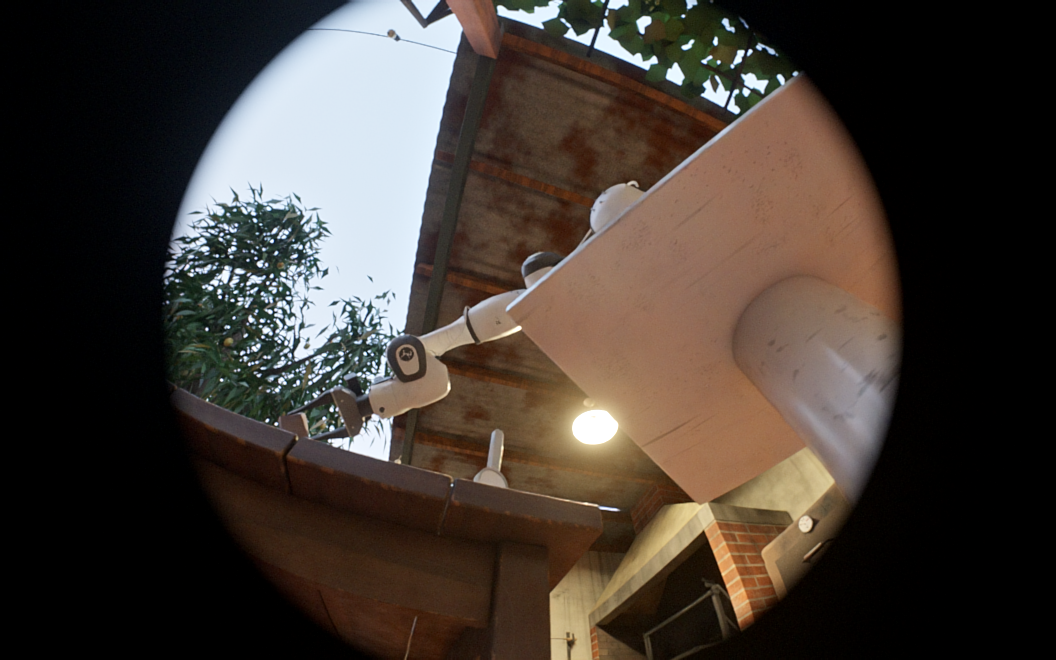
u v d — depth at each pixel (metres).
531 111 1.646
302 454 0.313
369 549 0.314
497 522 0.341
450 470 2.890
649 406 0.290
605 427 2.261
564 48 1.496
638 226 0.219
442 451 2.773
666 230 0.220
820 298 0.198
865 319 0.164
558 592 3.031
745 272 0.232
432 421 2.604
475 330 0.825
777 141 0.191
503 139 1.696
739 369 0.272
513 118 1.654
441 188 1.809
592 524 0.351
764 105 0.181
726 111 1.491
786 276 0.233
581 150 1.736
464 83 1.557
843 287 0.236
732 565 1.622
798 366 0.185
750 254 0.226
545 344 0.262
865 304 0.179
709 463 0.326
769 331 0.216
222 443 0.300
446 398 2.512
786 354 0.197
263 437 0.311
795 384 0.186
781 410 0.205
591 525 0.349
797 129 0.186
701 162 0.199
